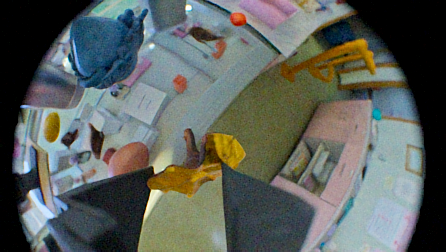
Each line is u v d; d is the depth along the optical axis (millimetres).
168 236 1265
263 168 1318
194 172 81
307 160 1357
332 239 647
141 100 129
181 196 1175
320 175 1067
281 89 1131
